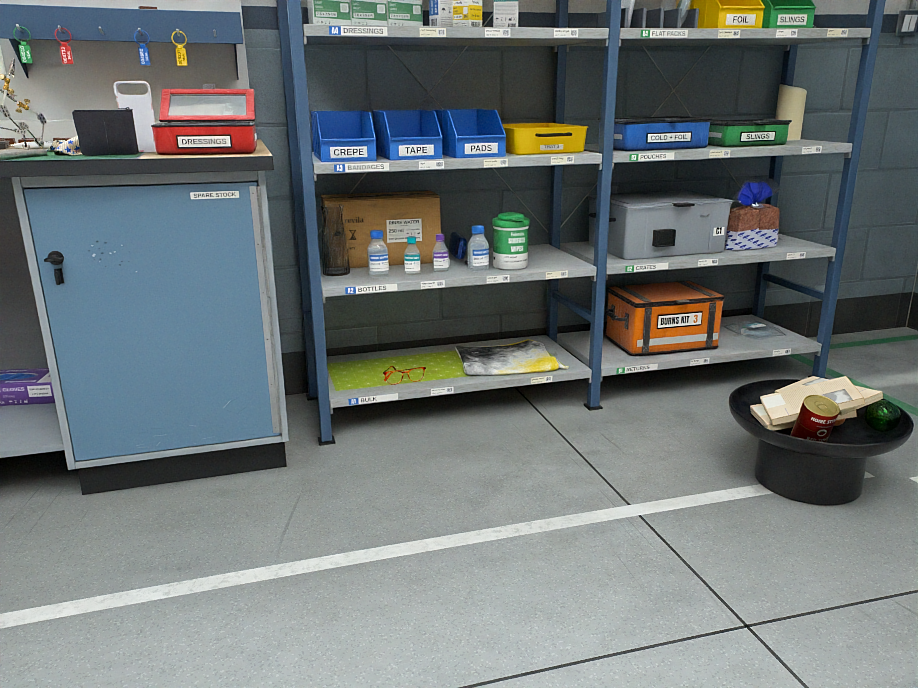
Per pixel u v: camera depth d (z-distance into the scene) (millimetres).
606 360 2596
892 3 2898
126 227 1835
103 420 1956
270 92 2385
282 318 2608
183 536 1856
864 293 3275
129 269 1865
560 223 2721
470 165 2193
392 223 2400
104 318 1883
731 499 1999
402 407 2585
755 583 1667
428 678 1406
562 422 2460
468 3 2117
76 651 1488
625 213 2444
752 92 2846
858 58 2927
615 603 1603
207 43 2265
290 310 2607
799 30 2354
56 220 1790
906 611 1583
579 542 1815
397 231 2411
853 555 1766
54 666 1452
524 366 2521
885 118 3042
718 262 2523
